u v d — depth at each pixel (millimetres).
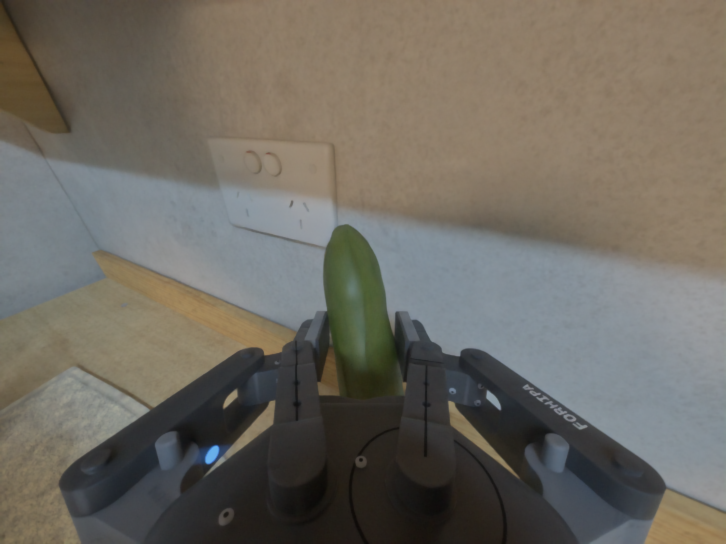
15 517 189
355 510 52
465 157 136
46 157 384
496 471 60
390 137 148
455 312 184
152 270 401
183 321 370
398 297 201
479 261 158
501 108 120
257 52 161
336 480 57
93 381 283
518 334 169
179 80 200
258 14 150
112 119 264
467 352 106
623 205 116
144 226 343
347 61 140
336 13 132
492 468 60
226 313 312
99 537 58
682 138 100
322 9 134
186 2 167
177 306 375
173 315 381
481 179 137
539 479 65
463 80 122
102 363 309
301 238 207
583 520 56
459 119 129
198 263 323
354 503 53
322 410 77
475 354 102
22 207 379
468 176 139
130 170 294
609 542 56
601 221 123
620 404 160
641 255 122
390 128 146
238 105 186
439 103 130
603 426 172
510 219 140
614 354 148
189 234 300
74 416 251
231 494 55
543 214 132
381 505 53
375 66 135
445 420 66
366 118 150
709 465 153
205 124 209
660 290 125
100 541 59
